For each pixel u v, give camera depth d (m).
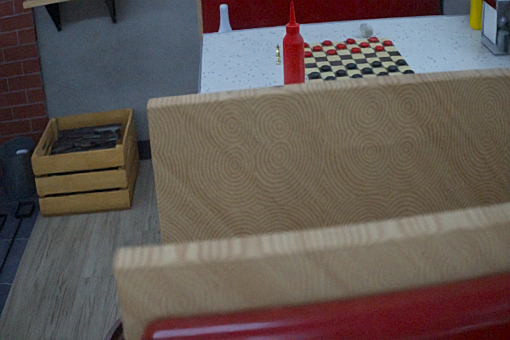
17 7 2.844
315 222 0.997
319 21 2.616
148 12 2.946
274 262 0.603
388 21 2.157
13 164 2.842
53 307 2.265
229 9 2.570
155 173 0.946
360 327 0.576
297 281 0.613
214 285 0.607
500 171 0.992
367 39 1.985
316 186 0.974
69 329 2.161
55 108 3.077
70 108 3.084
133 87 3.074
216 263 0.598
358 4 2.601
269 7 2.580
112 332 2.063
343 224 1.002
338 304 0.594
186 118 0.918
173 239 0.989
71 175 2.725
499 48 1.819
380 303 0.590
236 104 0.916
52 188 2.741
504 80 0.934
